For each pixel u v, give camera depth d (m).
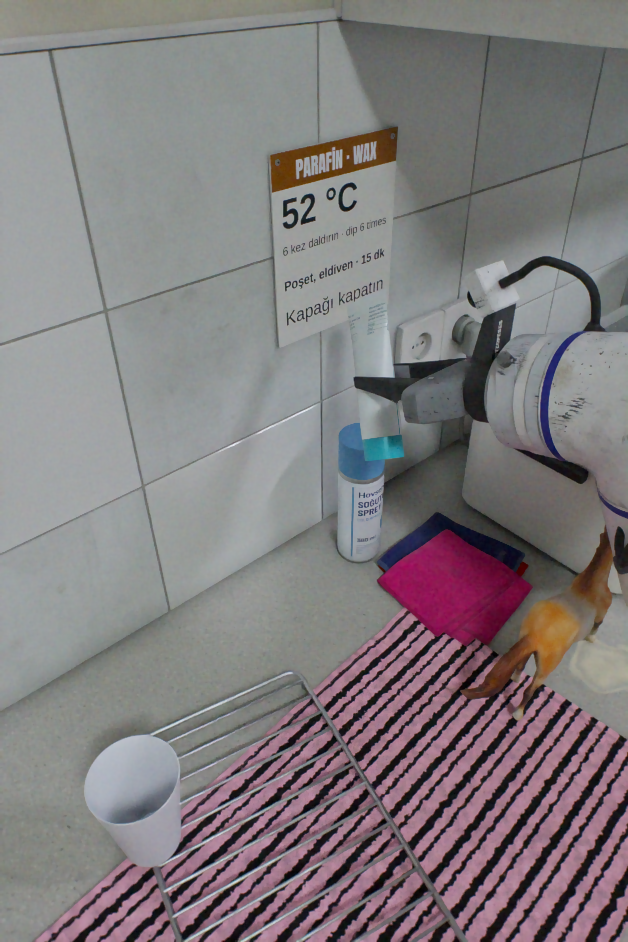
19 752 0.710
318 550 0.937
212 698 0.758
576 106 0.929
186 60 0.555
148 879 0.610
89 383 0.632
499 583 0.865
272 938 0.574
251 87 0.603
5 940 0.578
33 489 0.645
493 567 0.879
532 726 0.724
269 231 0.688
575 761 0.693
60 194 0.539
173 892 0.602
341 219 0.736
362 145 0.709
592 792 0.668
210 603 0.865
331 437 0.908
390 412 0.684
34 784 0.683
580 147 0.980
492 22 0.517
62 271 0.568
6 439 0.603
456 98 0.774
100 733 0.726
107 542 0.735
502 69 0.802
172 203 0.604
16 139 0.501
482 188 0.878
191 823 0.636
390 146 0.735
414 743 0.709
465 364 0.614
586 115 0.954
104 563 0.746
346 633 0.826
